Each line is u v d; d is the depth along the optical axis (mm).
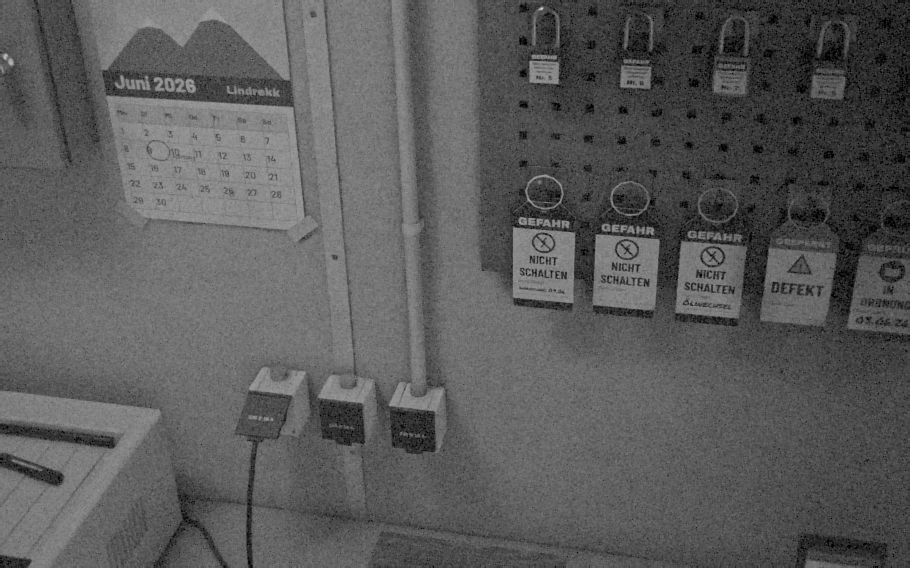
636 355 1491
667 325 1459
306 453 1703
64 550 1402
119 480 1525
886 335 1358
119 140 1498
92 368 1712
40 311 1679
